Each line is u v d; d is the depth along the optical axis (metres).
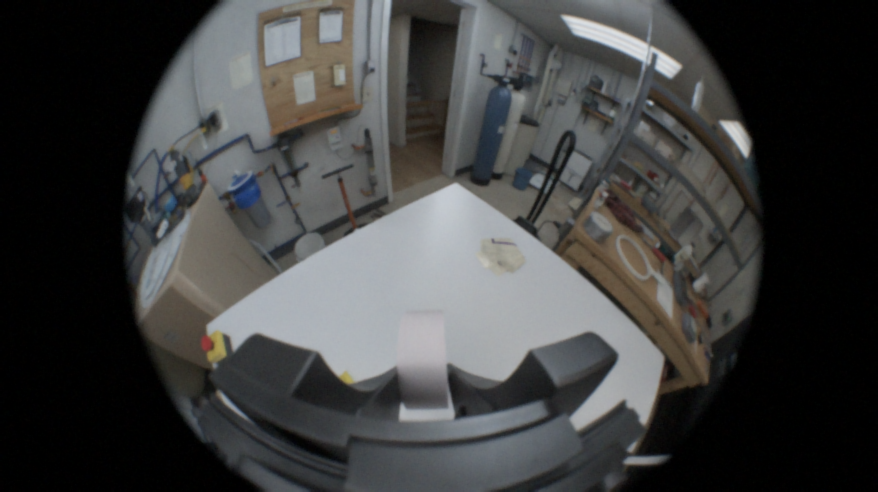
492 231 0.569
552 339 0.350
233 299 0.445
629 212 0.661
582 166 2.263
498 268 0.474
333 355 0.287
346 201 1.341
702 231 0.948
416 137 3.038
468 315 0.386
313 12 0.378
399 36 1.590
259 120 0.639
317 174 1.182
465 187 2.236
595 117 1.934
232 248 0.591
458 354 0.326
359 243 0.486
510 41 1.348
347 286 0.398
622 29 0.365
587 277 1.209
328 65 0.718
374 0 0.522
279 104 0.671
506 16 1.051
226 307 0.372
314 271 0.408
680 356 0.220
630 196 0.768
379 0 0.538
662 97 0.377
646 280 0.428
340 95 0.917
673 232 0.637
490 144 1.880
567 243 0.689
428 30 2.203
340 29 0.572
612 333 0.345
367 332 0.335
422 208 0.607
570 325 0.372
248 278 0.666
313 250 1.335
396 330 0.348
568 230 0.852
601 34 0.634
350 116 1.082
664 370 0.562
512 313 0.395
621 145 0.662
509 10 0.942
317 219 1.407
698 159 0.755
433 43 2.338
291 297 0.348
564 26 0.866
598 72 1.476
